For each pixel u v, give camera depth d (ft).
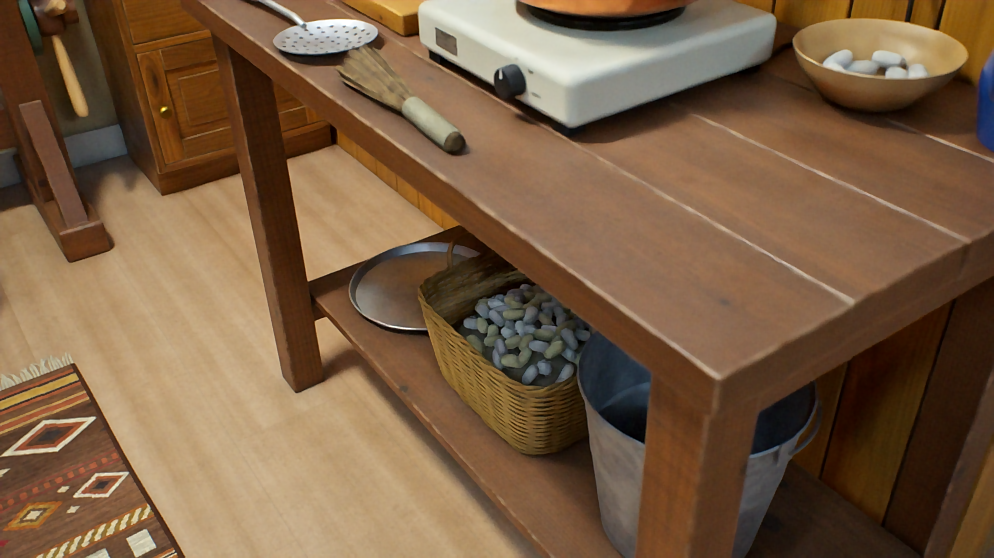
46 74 8.009
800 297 2.301
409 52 3.744
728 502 2.589
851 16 3.656
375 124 3.189
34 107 6.979
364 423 5.617
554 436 4.374
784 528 4.078
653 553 2.749
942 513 3.802
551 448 4.444
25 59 6.829
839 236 2.529
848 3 3.652
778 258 2.448
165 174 7.935
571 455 4.464
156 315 6.581
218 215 7.723
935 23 3.387
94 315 6.599
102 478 5.278
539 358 4.482
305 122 8.356
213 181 8.218
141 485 5.228
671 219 2.624
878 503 4.452
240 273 6.999
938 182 2.762
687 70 3.191
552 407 4.190
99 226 7.150
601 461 3.693
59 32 7.020
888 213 2.623
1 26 6.643
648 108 3.247
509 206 2.705
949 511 3.842
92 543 4.900
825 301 2.285
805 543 4.010
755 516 3.668
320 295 5.614
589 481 4.324
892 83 2.942
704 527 2.574
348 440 5.501
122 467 5.344
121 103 8.061
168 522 5.023
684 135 3.064
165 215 7.741
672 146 3.000
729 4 3.442
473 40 3.301
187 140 7.789
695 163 2.899
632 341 2.290
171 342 6.321
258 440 5.520
